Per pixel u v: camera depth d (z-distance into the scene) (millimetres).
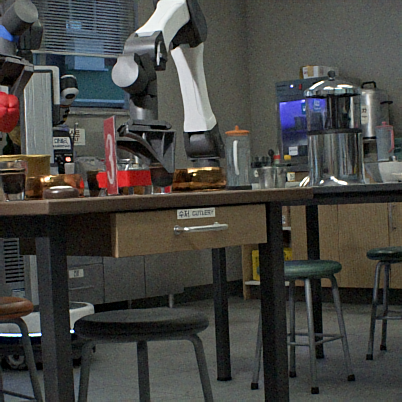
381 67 7252
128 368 4751
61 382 1939
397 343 5061
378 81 7275
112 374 4605
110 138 2134
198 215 2131
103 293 6293
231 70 7960
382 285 6677
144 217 2028
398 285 6592
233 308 7000
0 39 2139
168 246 2070
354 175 3992
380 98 6928
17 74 2134
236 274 7929
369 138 6918
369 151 7352
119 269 6389
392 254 4566
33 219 1977
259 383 4226
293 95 7249
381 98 6932
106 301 6308
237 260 7941
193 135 2468
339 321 4150
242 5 8072
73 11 6909
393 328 5597
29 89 4860
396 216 6587
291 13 7786
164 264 6653
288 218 7317
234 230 2205
